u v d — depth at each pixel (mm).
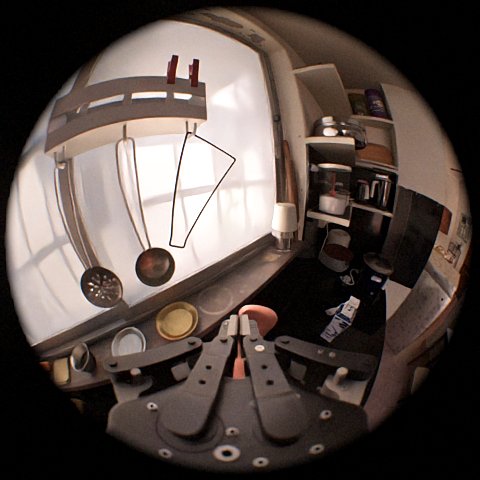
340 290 593
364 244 711
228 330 78
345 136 233
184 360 207
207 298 286
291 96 264
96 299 99
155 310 234
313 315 503
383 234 546
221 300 279
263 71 210
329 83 179
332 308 500
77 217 98
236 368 116
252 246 424
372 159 436
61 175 53
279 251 444
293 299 615
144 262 156
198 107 125
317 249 804
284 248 436
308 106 297
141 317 211
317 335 407
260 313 123
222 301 277
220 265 348
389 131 252
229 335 72
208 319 234
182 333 201
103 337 136
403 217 358
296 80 210
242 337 72
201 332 208
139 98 90
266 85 247
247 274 355
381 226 570
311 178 405
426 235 221
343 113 363
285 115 325
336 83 160
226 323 96
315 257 830
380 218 562
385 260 441
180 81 84
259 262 400
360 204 589
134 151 99
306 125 308
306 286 679
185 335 189
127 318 189
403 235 380
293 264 478
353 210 714
